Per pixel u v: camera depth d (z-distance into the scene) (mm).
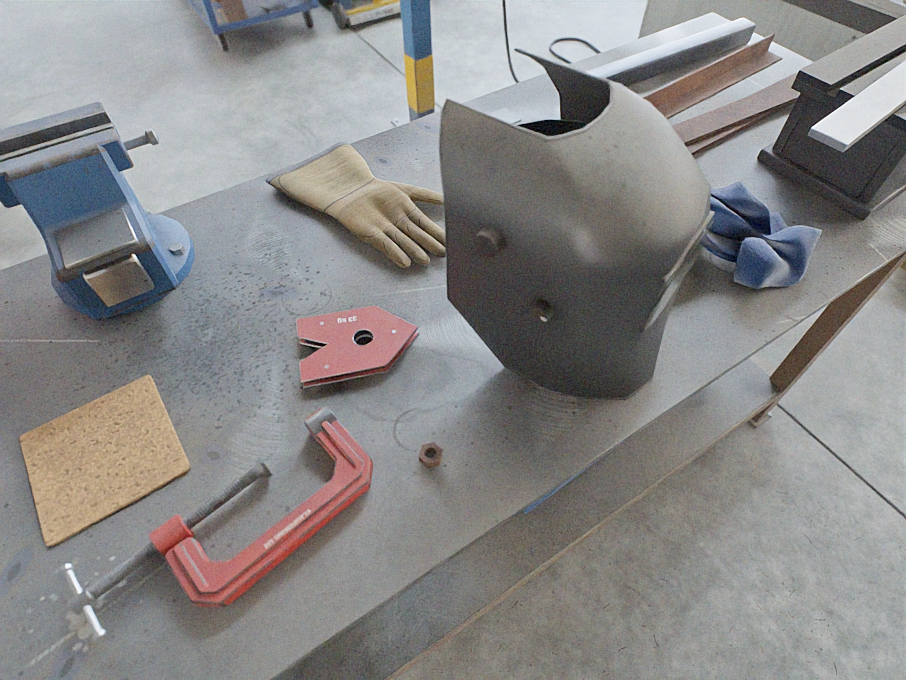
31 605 548
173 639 531
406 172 955
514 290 566
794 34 1949
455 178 526
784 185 934
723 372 712
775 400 1565
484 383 702
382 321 740
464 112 517
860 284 1212
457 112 519
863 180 861
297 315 767
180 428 664
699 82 1107
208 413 676
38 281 805
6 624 538
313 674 1129
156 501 611
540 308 542
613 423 668
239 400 687
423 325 757
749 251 758
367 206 857
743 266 763
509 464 637
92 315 700
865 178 857
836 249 844
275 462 638
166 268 715
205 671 515
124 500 608
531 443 652
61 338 744
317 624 538
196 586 534
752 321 761
